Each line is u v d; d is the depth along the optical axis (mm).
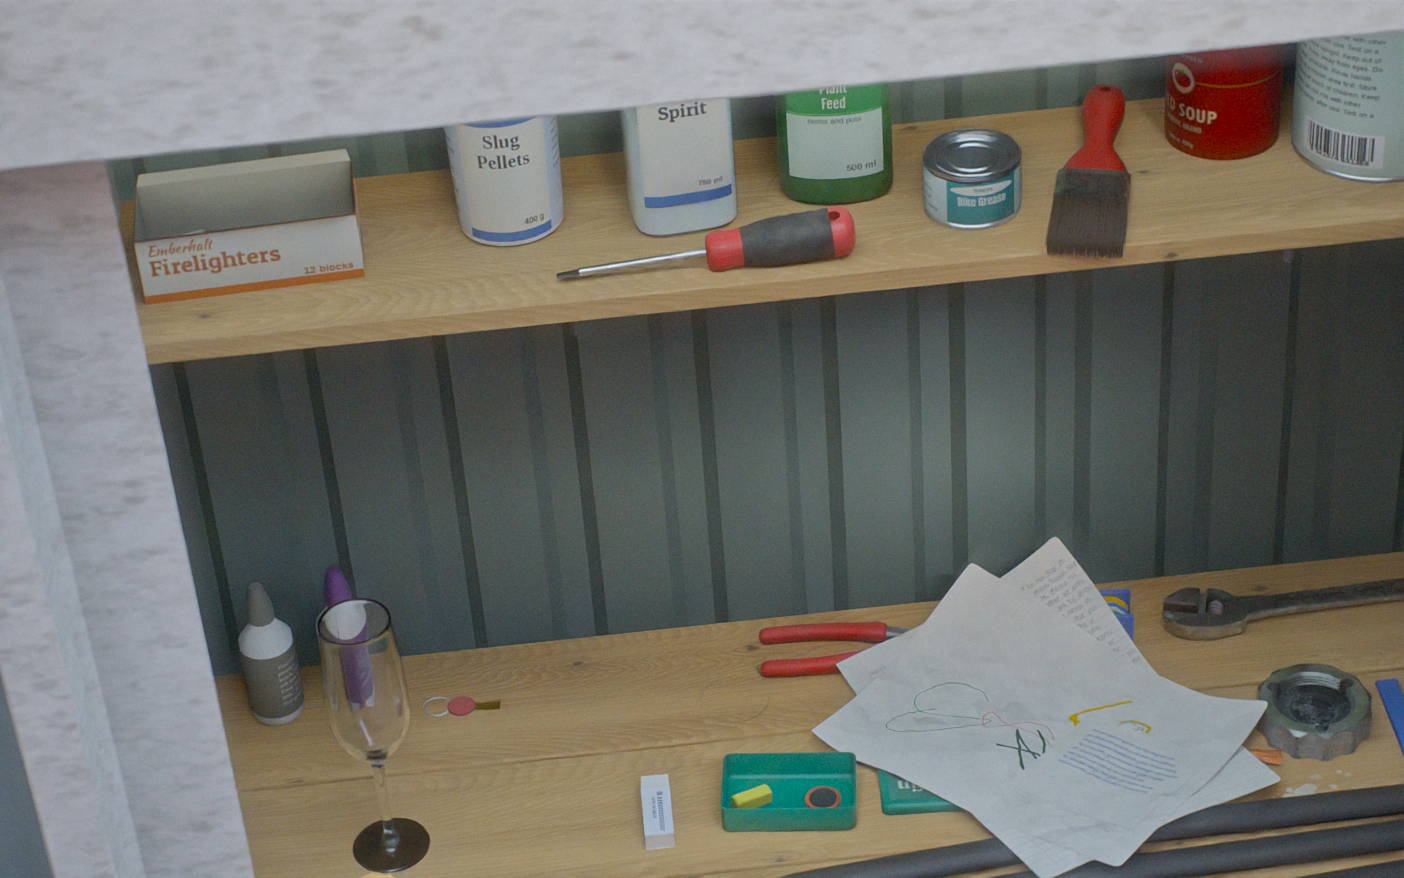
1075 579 2314
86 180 1162
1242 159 2057
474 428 2271
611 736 2269
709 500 2341
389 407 2253
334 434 2263
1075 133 2101
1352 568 2377
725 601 2392
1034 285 2239
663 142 1974
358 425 2260
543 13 1078
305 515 2320
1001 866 2119
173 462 2280
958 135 2033
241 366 2221
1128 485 2357
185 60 1077
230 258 1984
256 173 2034
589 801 2211
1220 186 2029
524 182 1995
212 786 1348
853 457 2318
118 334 1205
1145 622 2339
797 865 2140
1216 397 2314
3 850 1312
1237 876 2101
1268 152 2062
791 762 2210
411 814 2212
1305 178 2030
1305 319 2293
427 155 2130
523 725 2286
